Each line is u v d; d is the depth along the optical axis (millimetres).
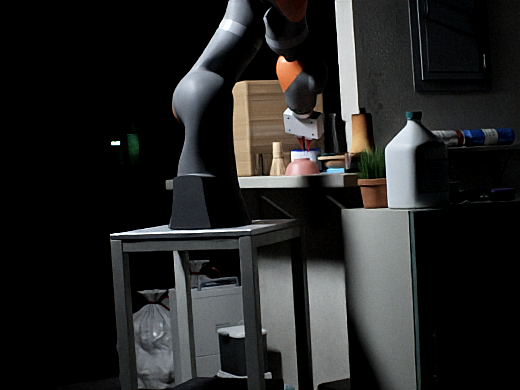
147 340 4655
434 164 2909
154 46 7148
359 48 3785
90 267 6853
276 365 4195
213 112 3038
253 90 3775
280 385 3216
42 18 6990
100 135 7535
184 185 3030
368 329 3050
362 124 3460
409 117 2951
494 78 4079
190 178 3022
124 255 3032
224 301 4482
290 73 3437
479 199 3146
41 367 5416
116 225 6940
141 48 7099
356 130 3461
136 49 7080
